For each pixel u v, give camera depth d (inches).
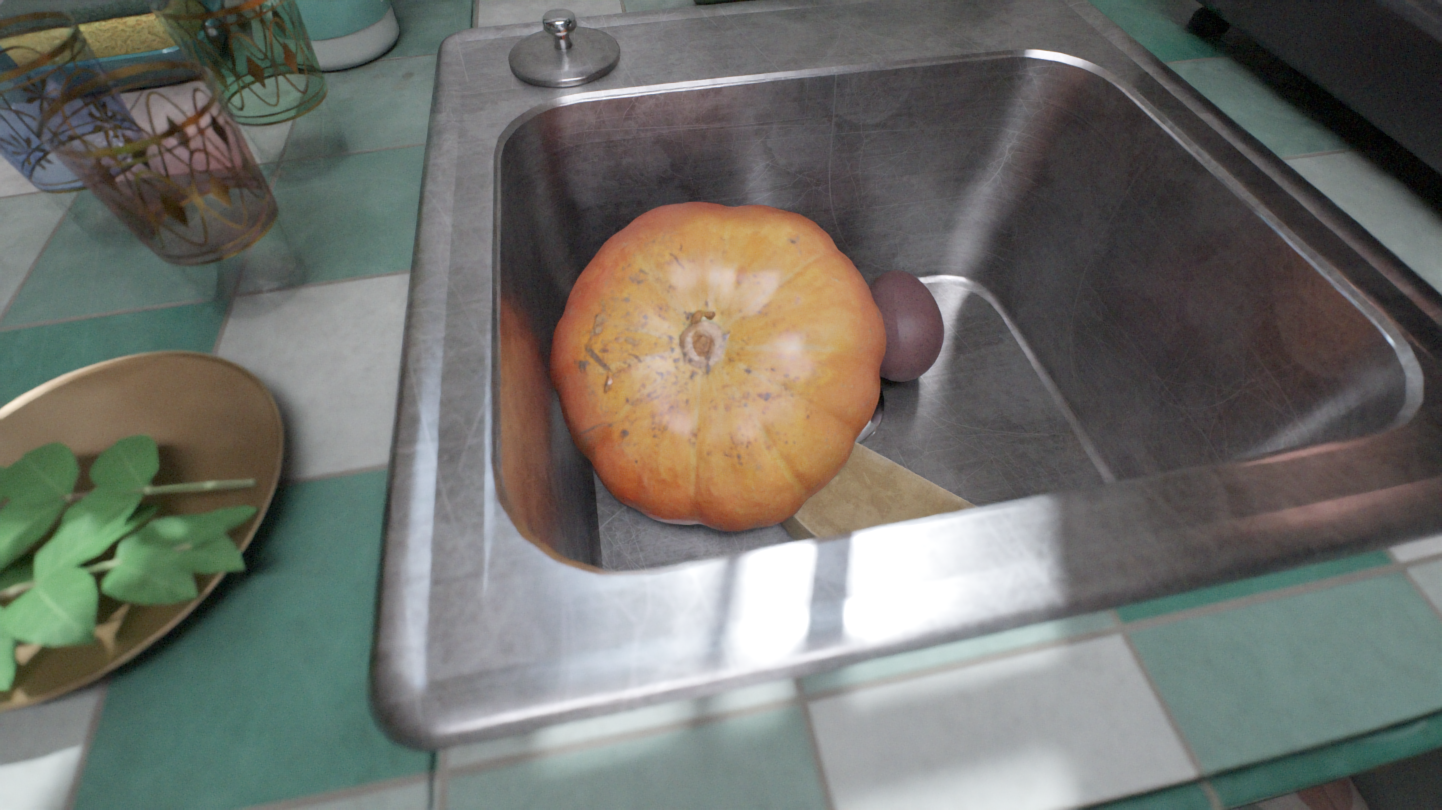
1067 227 16.96
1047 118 16.54
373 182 12.80
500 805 6.58
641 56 15.53
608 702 7.04
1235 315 12.79
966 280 20.49
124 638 7.15
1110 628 7.61
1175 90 14.52
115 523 7.63
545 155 15.00
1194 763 6.77
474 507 8.47
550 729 7.00
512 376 10.71
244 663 7.40
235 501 8.29
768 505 12.62
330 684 7.27
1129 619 7.67
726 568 7.98
